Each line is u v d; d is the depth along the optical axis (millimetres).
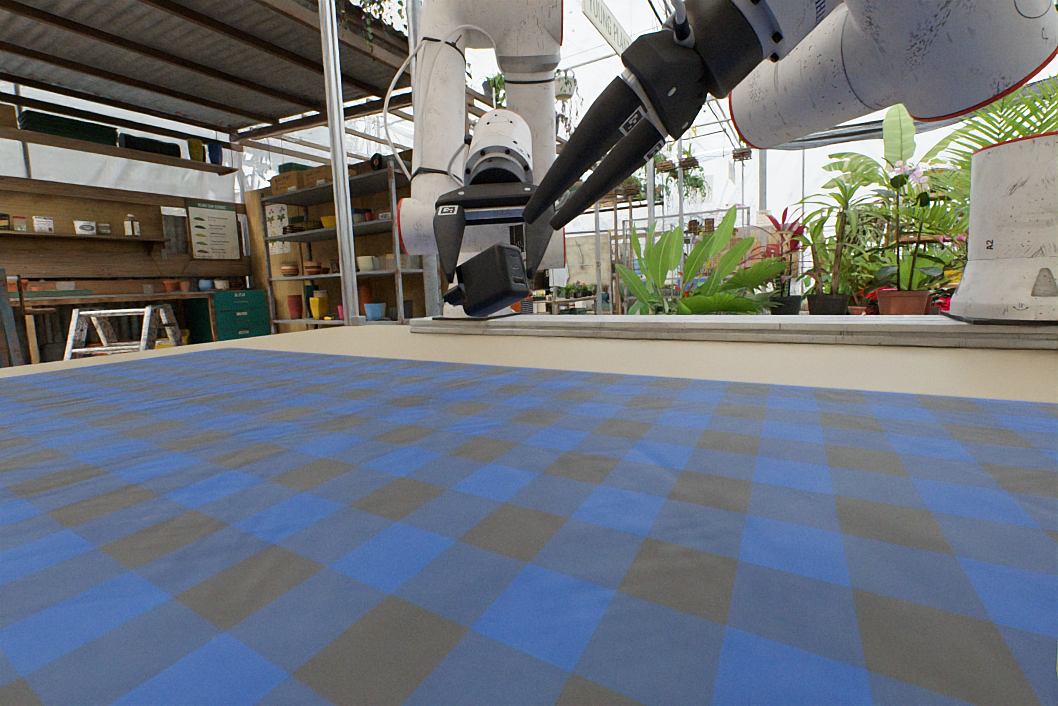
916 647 121
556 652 125
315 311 4005
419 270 3514
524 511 202
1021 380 392
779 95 357
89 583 163
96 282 4105
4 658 131
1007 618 130
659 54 246
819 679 113
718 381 431
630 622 134
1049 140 503
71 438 336
